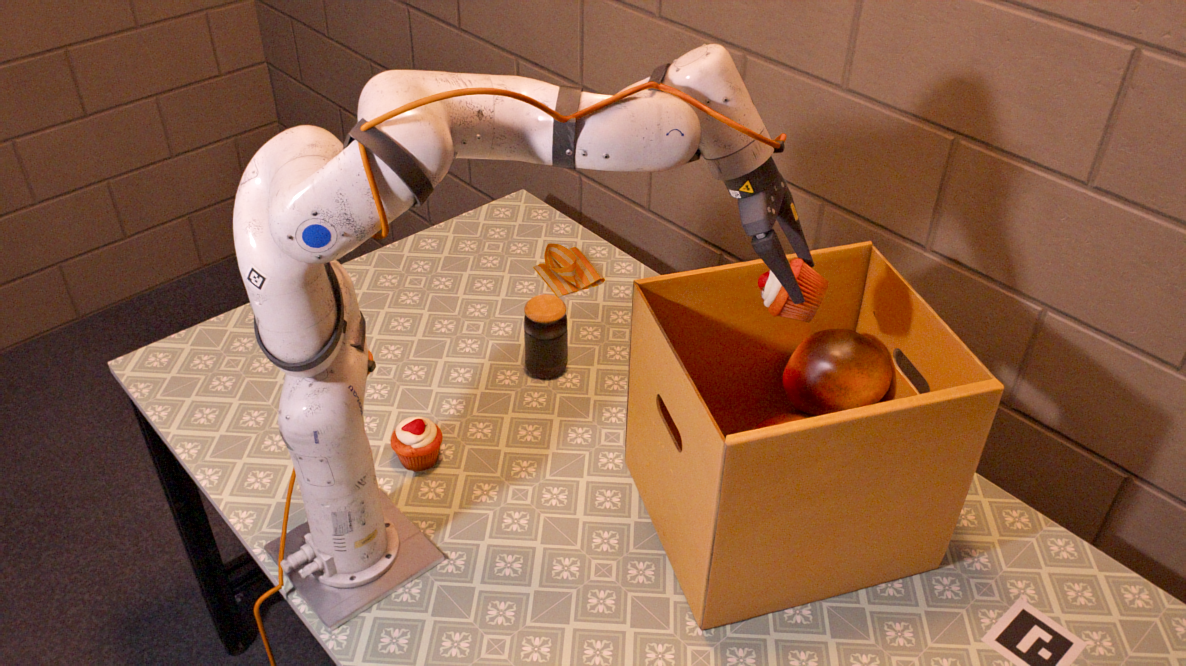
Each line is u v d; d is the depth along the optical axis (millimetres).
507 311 1791
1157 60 1213
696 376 1416
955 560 1370
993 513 1439
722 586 1216
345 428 1144
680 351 1376
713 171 1100
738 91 1049
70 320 3013
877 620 1290
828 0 1520
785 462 1108
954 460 1203
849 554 1258
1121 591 1333
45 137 2713
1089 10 1246
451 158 930
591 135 969
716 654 1245
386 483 1458
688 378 1149
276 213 916
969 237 1517
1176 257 1298
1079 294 1423
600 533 1394
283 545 1307
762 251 1112
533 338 1596
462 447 1520
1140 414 1432
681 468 1229
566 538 1386
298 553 1295
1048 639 1271
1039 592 1330
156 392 1600
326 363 1106
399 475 1471
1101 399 1468
